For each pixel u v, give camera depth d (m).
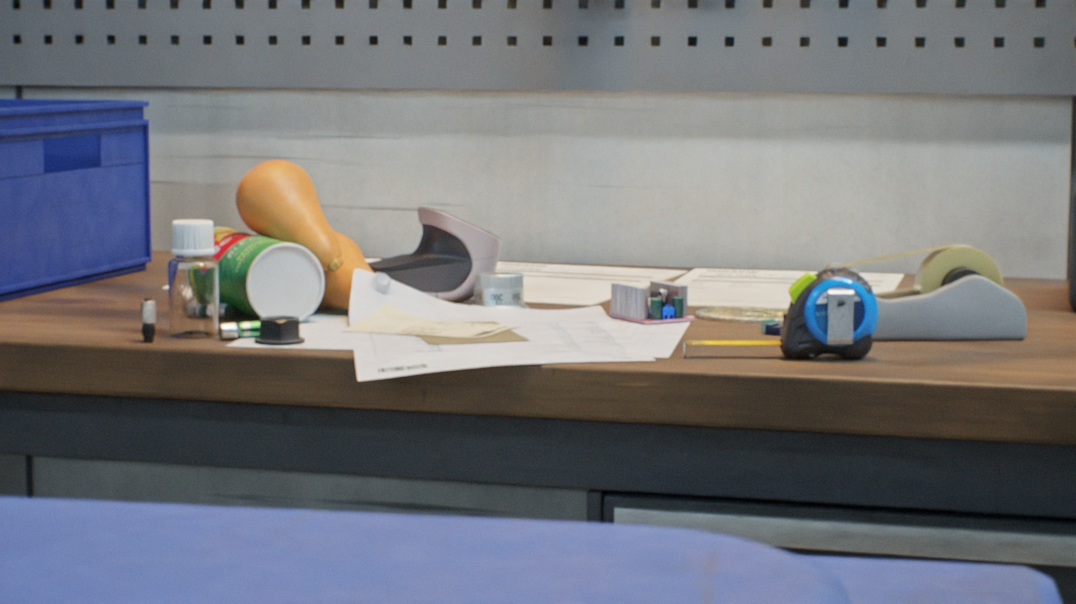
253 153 2.326
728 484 1.559
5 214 1.892
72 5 2.340
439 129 2.265
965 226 2.130
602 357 1.561
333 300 1.800
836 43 2.122
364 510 2.343
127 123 2.098
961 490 1.513
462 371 1.555
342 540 0.452
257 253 1.726
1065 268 2.109
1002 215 2.119
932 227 2.139
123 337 1.667
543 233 2.249
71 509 0.482
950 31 2.091
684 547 0.447
